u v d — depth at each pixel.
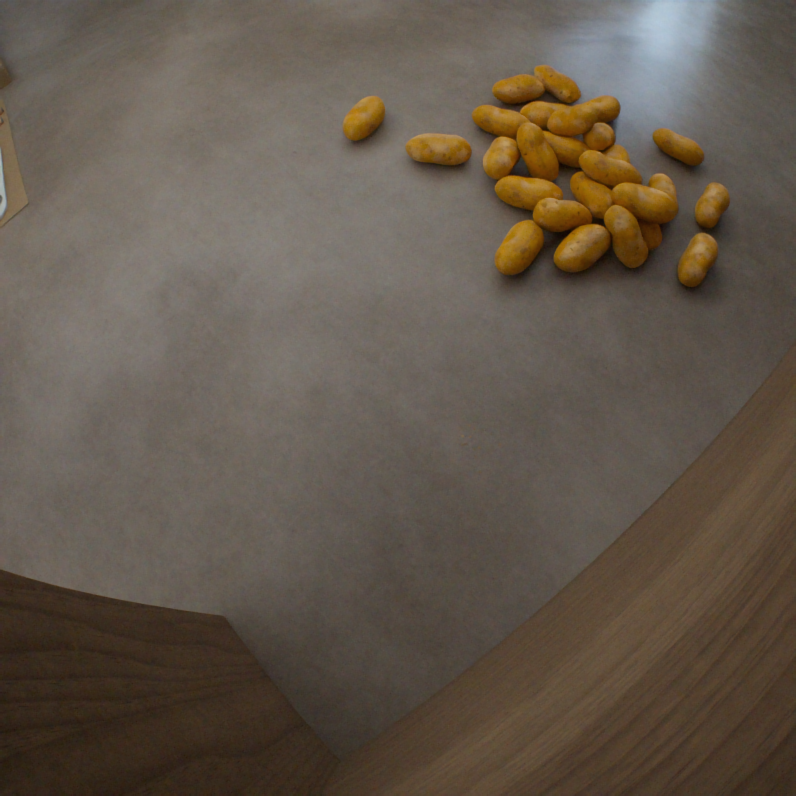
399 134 1.079
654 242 0.955
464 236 0.992
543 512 0.831
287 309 0.939
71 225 1.012
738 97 1.204
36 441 0.857
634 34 1.273
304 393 0.890
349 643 0.766
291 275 0.962
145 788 0.252
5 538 0.796
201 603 0.779
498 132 1.049
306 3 1.285
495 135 1.082
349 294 0.949
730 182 1.070
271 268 0.967
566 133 1.010
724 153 1.104
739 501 0.402
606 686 0.284
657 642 0.285
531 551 0.811
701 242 0.932
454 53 1.185
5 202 1.033
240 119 1.101
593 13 1.302
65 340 0.921
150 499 0.830
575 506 0.834
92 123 1.128
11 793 0.153
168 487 0.837
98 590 0.778
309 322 0.931
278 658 0.756
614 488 0.843
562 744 0.248
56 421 0.869
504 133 1.044
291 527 0.820
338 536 0.817
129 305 0.944
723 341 0.931
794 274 0.992
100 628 0.381
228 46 1.212
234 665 0.642
